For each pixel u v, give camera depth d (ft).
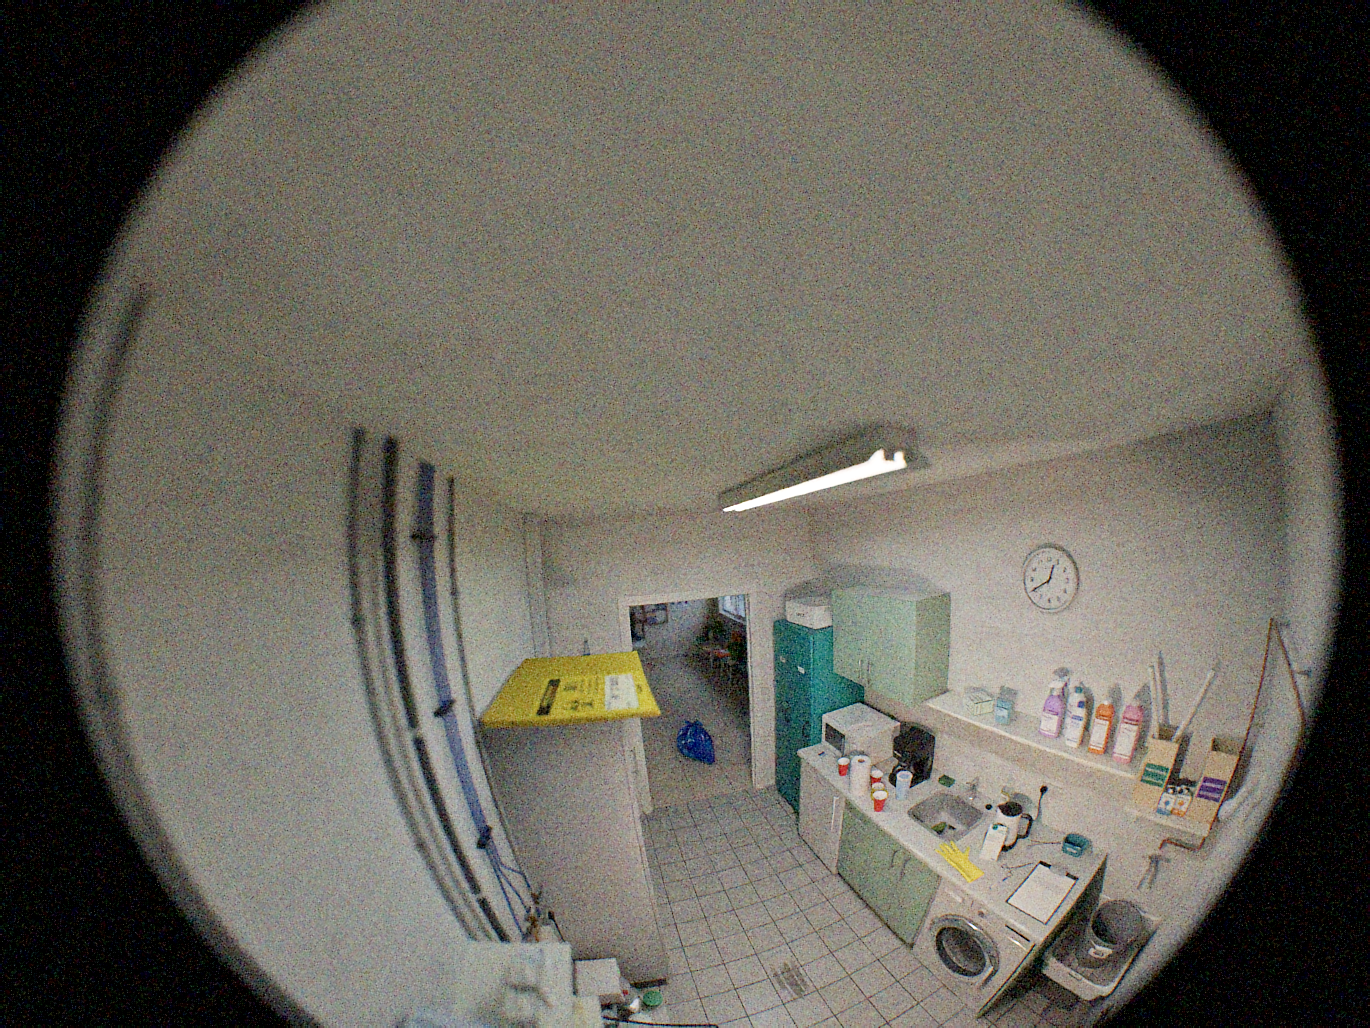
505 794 3.170
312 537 1.222
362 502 1.709
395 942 0.693
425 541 2.517
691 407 2.085
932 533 6.346
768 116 0.425
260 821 0.430
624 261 0.857
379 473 1.912
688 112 0.418
